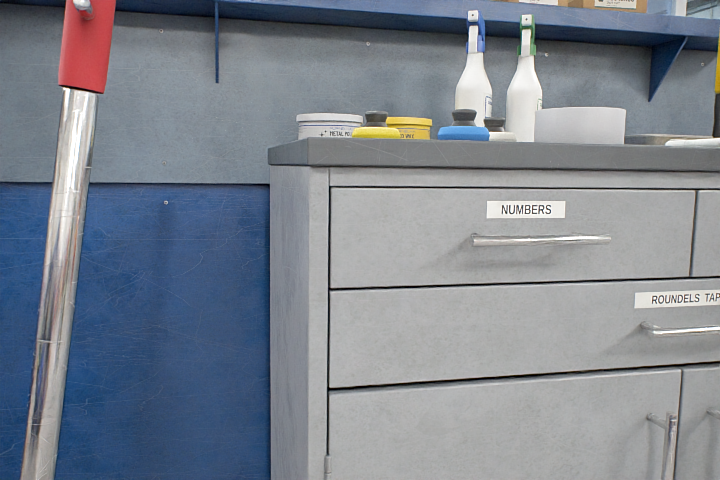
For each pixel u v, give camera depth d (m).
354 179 0.669
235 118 1.252
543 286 0.737
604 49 1.422
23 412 1.246
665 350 0.789
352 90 1.300
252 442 1.363
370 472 0.715
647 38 1.367
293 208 0.790
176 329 1.296
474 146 0.683
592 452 0.782
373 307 0.691
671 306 0.782
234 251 1.304
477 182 0.702
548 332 0.747
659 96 1.469
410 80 1.326
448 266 0.706
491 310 0.725
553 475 0.773
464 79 1.078
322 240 0.669
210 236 1.289
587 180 0.734
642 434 0.796
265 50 1.249
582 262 0.746
